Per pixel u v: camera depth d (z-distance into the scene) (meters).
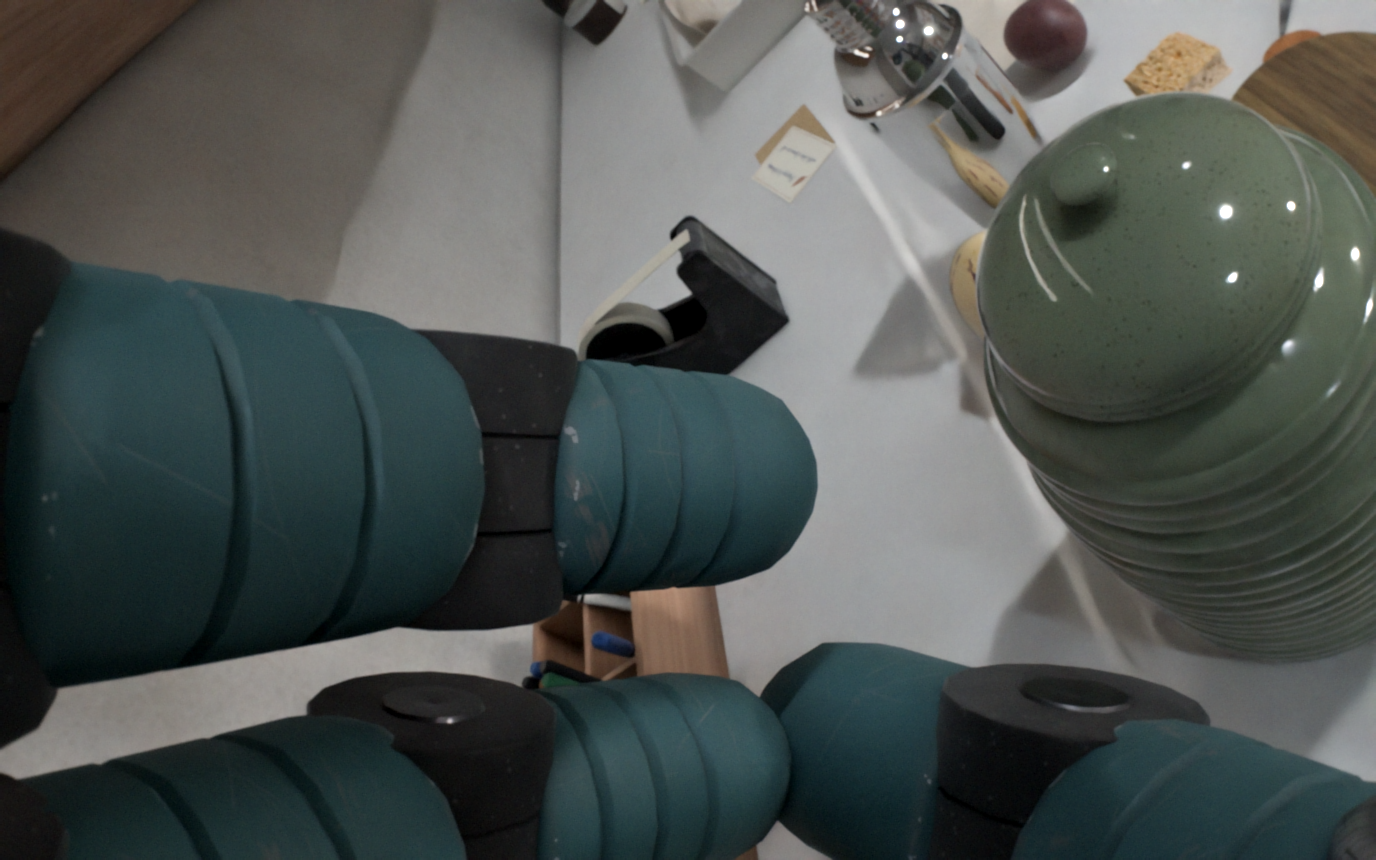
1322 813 0.054
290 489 0.054
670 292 0.962
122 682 0.493
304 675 0.596
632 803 0.087
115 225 0.710
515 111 1.543
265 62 1.051
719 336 0.762
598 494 0.082
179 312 0.051
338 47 1.219
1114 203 0.229
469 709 0.084
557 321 1.167
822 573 0.595
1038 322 0.244
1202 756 0.069
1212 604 0.273
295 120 1.021
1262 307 0.200
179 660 0.053
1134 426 0.236
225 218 0.825
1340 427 0.208
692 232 0.731
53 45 0.564
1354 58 0.321
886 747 0.097
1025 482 0.498
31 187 0.658
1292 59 0.350
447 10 1.638
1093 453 0.249
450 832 0.071
